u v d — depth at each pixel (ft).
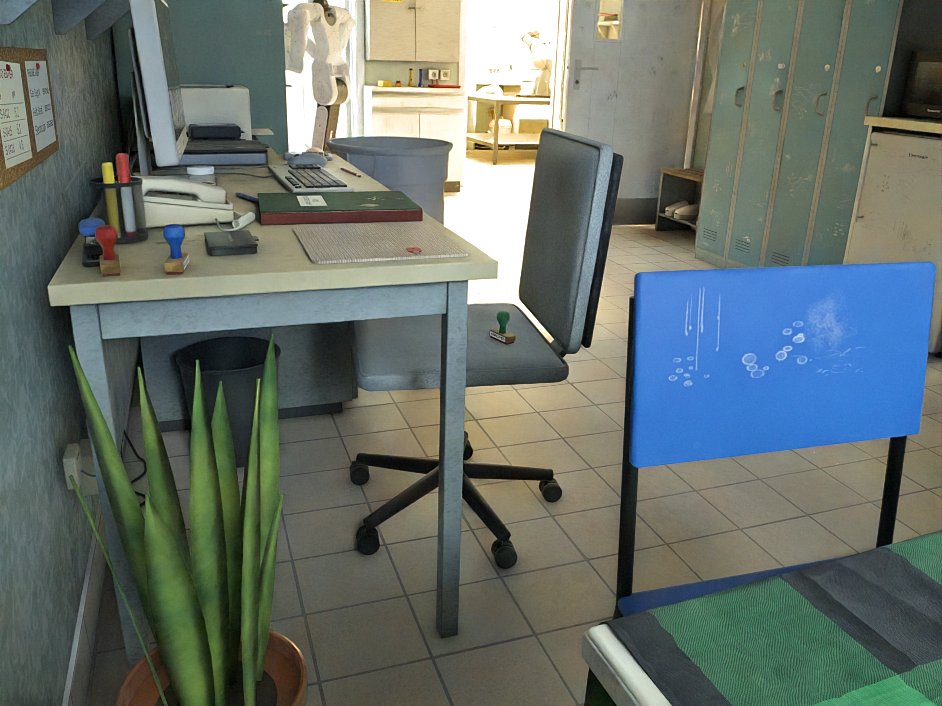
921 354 3.028
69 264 3.640
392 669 4.533
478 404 8.149
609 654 1.325
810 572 1.548
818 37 11.446
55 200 4.829
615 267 13.997
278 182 6.255
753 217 13.214
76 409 4.942
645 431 2.745
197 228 4.489
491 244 15.437
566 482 6.674
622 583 2.928
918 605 1.457
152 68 4.866
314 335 7.440
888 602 1.464
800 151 12.027
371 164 10.262
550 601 5.170
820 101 11.536
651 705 1.217
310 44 15.513
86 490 4.611
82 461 4.544
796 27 11.847
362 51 20.284
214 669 3.193
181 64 9.423
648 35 16.292
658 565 5.585
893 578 1.536
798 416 2.917
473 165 27.509
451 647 4.725
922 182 9.647
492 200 20.477
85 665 4.268
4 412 3.245
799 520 6.207
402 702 4.297
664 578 5.442
